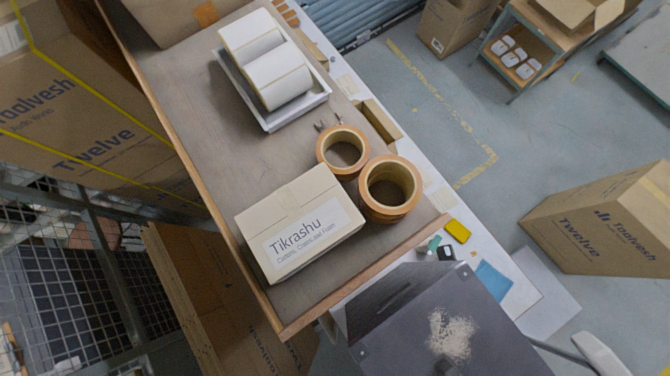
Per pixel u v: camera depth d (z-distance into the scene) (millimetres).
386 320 552
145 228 931
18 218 1548
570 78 2383
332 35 2277
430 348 536
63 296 995
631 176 1420
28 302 892
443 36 2287
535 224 1883
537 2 1792
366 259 485
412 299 564
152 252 907
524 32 2242
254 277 476
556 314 1763
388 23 2541
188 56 622
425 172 1311
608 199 1363
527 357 526
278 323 447
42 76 735
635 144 2195
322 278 478
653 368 1762
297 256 402
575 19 1635
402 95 2385
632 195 1307
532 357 526
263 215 421
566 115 2285
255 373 939
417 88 2400
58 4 728
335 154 544
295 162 541
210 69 610
